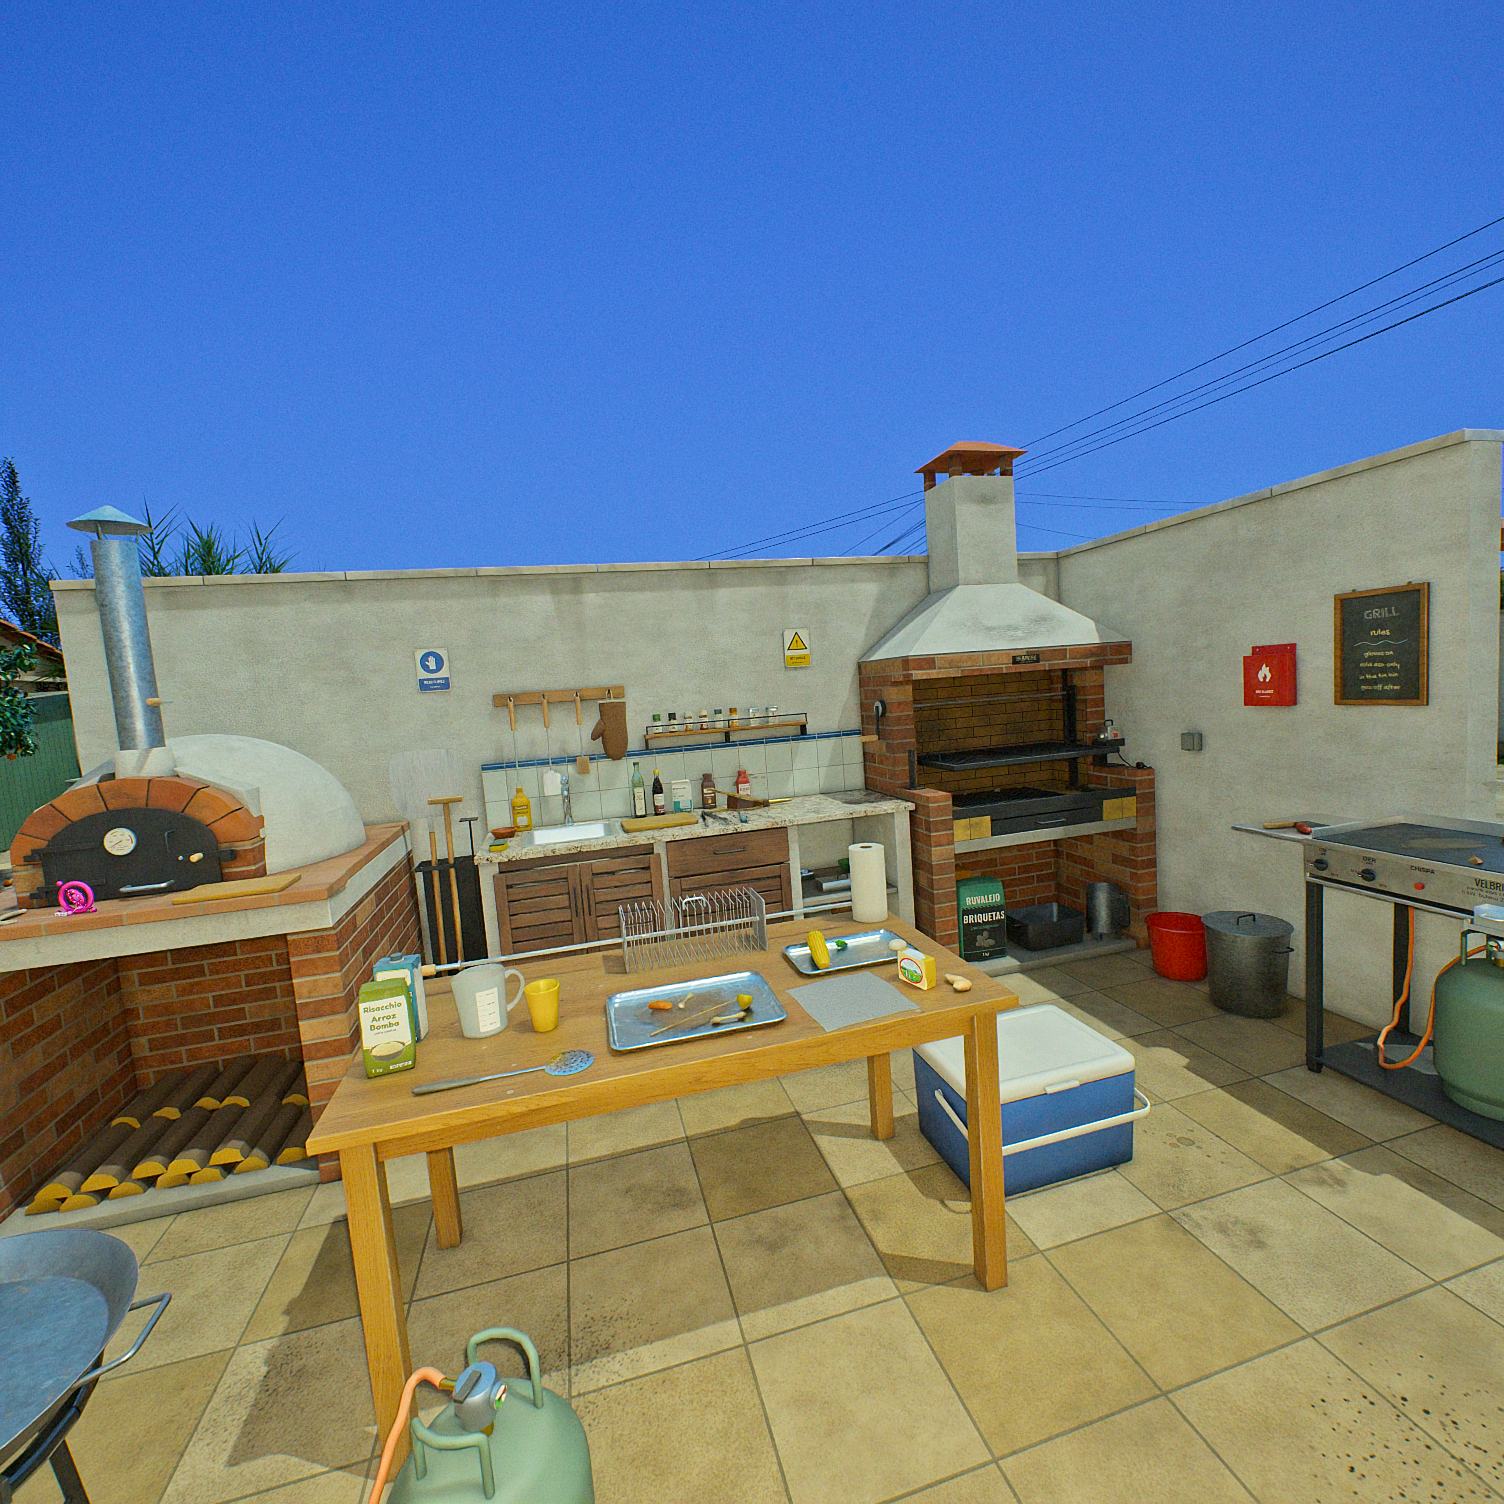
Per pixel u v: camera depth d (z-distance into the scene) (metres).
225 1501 1.392
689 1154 2.355
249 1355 1.716
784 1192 2.146
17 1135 2.281
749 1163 2.289
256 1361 1.698
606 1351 1.663
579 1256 1.955
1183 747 3.495
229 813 2.350
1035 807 3.511
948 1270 1.819
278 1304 1.862
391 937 2.952
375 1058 1.501
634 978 1.936
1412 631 2.541
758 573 3.839
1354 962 2.850
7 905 2.293
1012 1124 2.036
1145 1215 1.949
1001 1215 1.738
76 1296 0.992
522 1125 1.446
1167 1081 2.559
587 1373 1.611
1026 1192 2.070
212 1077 2.882
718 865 3.248
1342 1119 2.278
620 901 3.149
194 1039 2.948
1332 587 2.798
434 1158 1.992
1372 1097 2.376
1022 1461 1.364
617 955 2.118
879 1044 1.643
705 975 1.921
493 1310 1.799
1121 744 3.851
